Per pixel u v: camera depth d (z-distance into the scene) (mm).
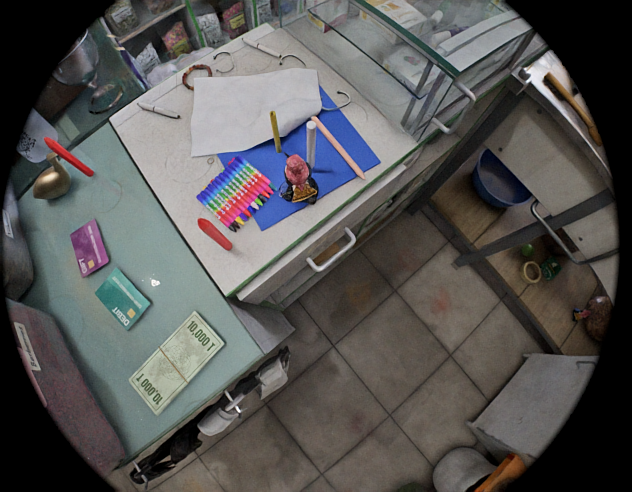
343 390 1188
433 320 1269
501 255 1124
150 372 356
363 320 1269
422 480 1080
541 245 1137
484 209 1180
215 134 446
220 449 1116
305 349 1234
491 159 1220
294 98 470
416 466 1098
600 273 673
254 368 1211
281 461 1107
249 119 459
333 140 442
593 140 499
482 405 1164
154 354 363
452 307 1285
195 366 360
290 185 378
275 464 1103
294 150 447
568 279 1096
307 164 364
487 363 1214
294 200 397
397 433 1138
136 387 350
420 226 1392
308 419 1156
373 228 1179
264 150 447
